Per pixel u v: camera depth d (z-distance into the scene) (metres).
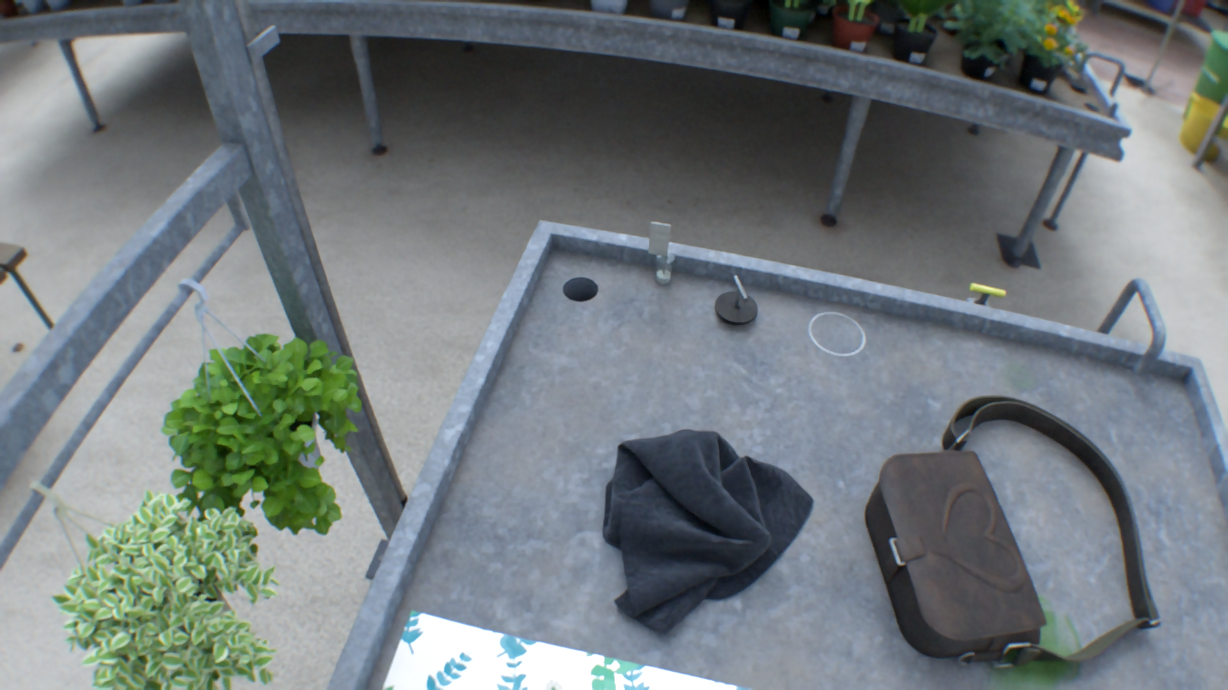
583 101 2.894
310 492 0.801
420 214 2.372
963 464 0.825
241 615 1.431
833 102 2.970
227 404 0.781
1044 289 2.196
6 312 2.053
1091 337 1.012
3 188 2.587
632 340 1.034
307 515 0.799
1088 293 2.193
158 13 2.256
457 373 1.914
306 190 2.474
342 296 2.106
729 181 2.525
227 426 0.775
